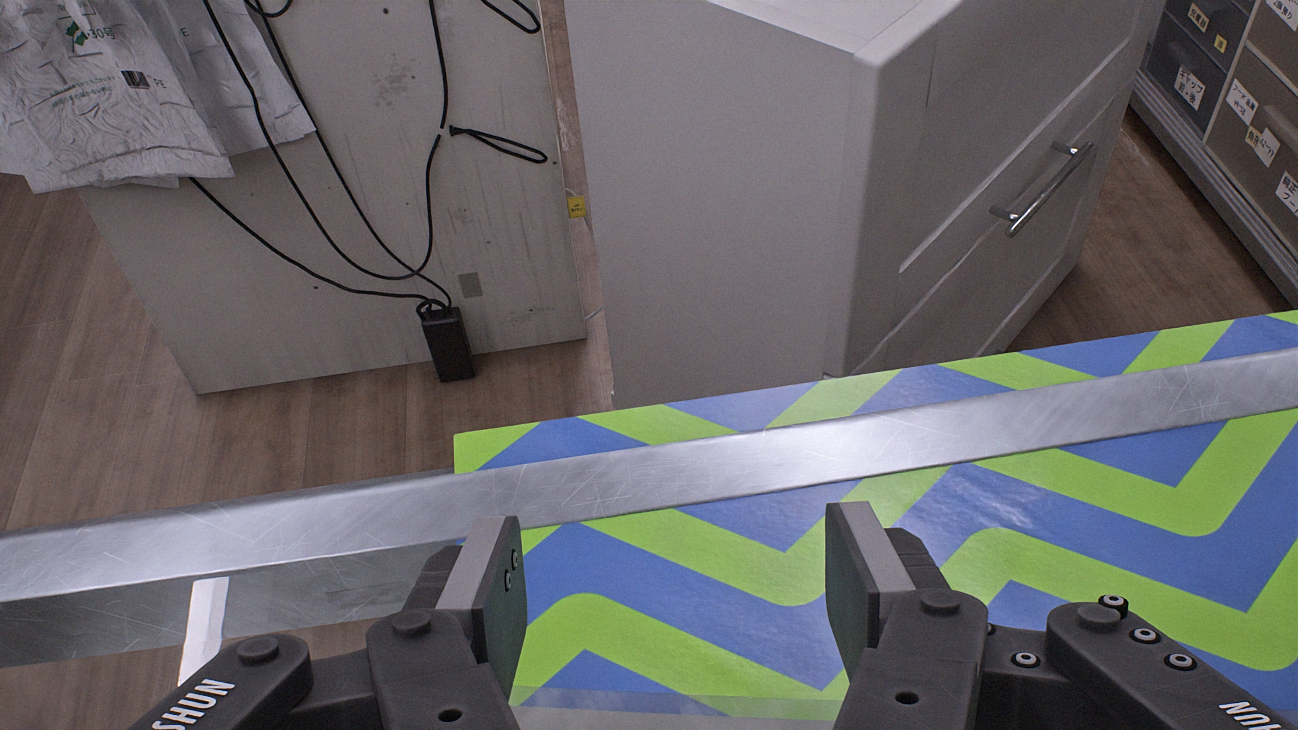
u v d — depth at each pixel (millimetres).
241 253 1424
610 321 1304
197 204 1351
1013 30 962
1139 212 1793
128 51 1100
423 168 1366
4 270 1863
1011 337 1576
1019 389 352
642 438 347
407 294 1483
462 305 1561
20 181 2057
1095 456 331
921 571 152
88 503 1483
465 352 1562
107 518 344
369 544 322
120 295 1794
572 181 1936
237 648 124
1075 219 1550
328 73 1240
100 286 1814
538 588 310
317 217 1399
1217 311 1621
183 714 112
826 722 276
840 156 866
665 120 989
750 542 317
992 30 921
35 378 1666
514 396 1581
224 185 1336
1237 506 315
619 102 1019
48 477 1521
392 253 1444
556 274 1543
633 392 1382
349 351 1598
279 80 1218
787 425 347
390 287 1513
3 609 317
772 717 279
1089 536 311
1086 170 1480
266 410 1589
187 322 1503
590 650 295
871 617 138
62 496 1495
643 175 1067
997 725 125
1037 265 1515
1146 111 1878
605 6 944
